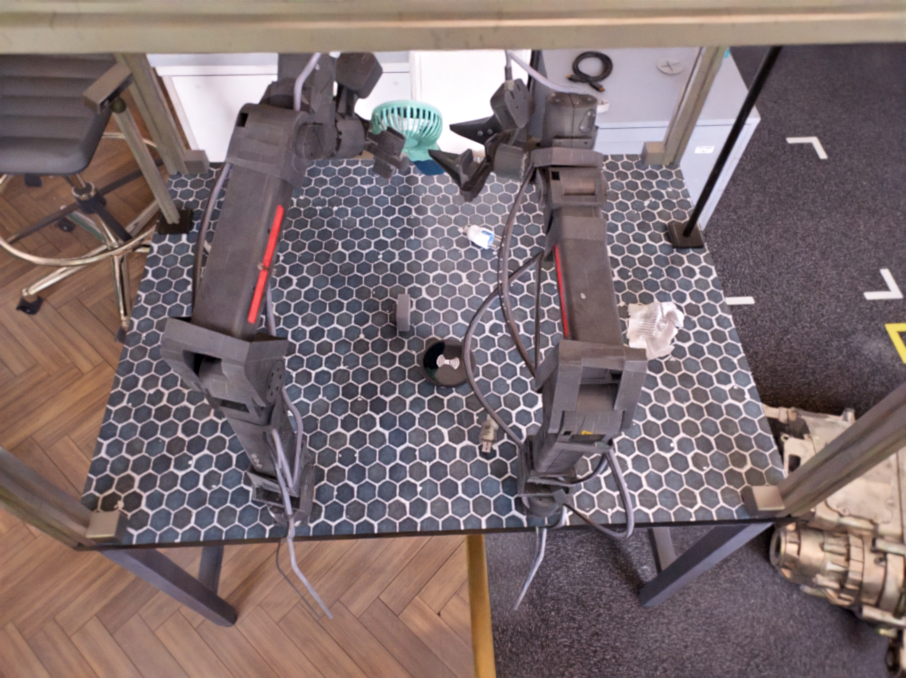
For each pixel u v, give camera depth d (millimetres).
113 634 1591
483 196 1365
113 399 1093
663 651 1588
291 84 683
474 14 312
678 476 1034
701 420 1089
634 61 1918
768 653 1591
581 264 680
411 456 1045
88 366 1996
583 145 759
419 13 311
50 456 1837
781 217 2381
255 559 1691
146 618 1611
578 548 1719
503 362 1144
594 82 1842
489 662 1565
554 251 729
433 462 1040
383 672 1553
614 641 1598
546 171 758
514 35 314
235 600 1636
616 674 1559
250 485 1015
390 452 1049
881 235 2339
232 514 990
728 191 2450
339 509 997
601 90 1828
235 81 1445
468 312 1202
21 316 2093
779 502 977
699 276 1257
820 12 316
